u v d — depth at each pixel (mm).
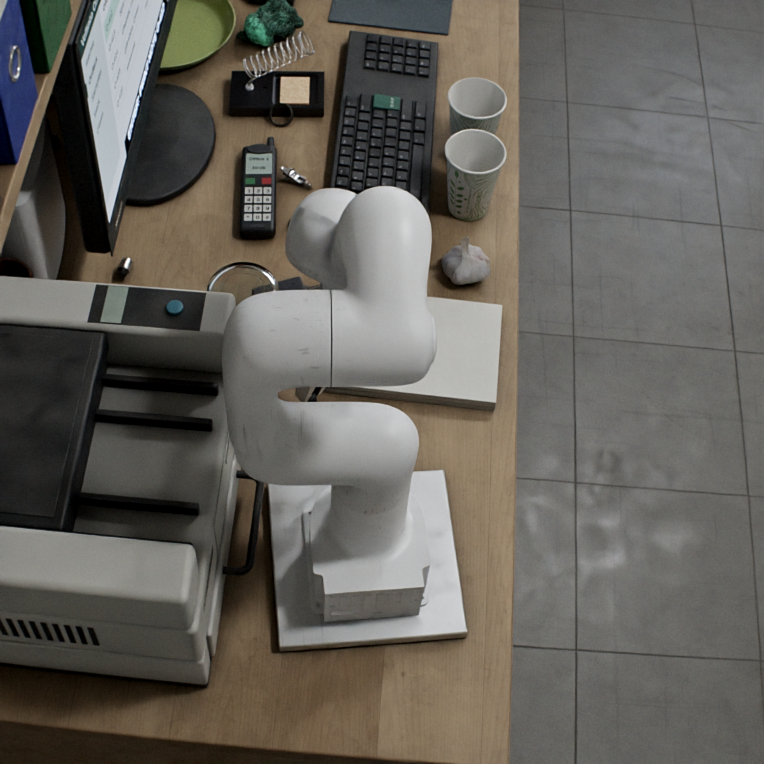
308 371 1056
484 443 1573
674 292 2653
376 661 1417
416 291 1056
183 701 1382
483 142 1717
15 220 1528
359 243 1059
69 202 1754
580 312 2614
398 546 1390
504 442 1575
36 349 1345
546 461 2423
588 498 2384
